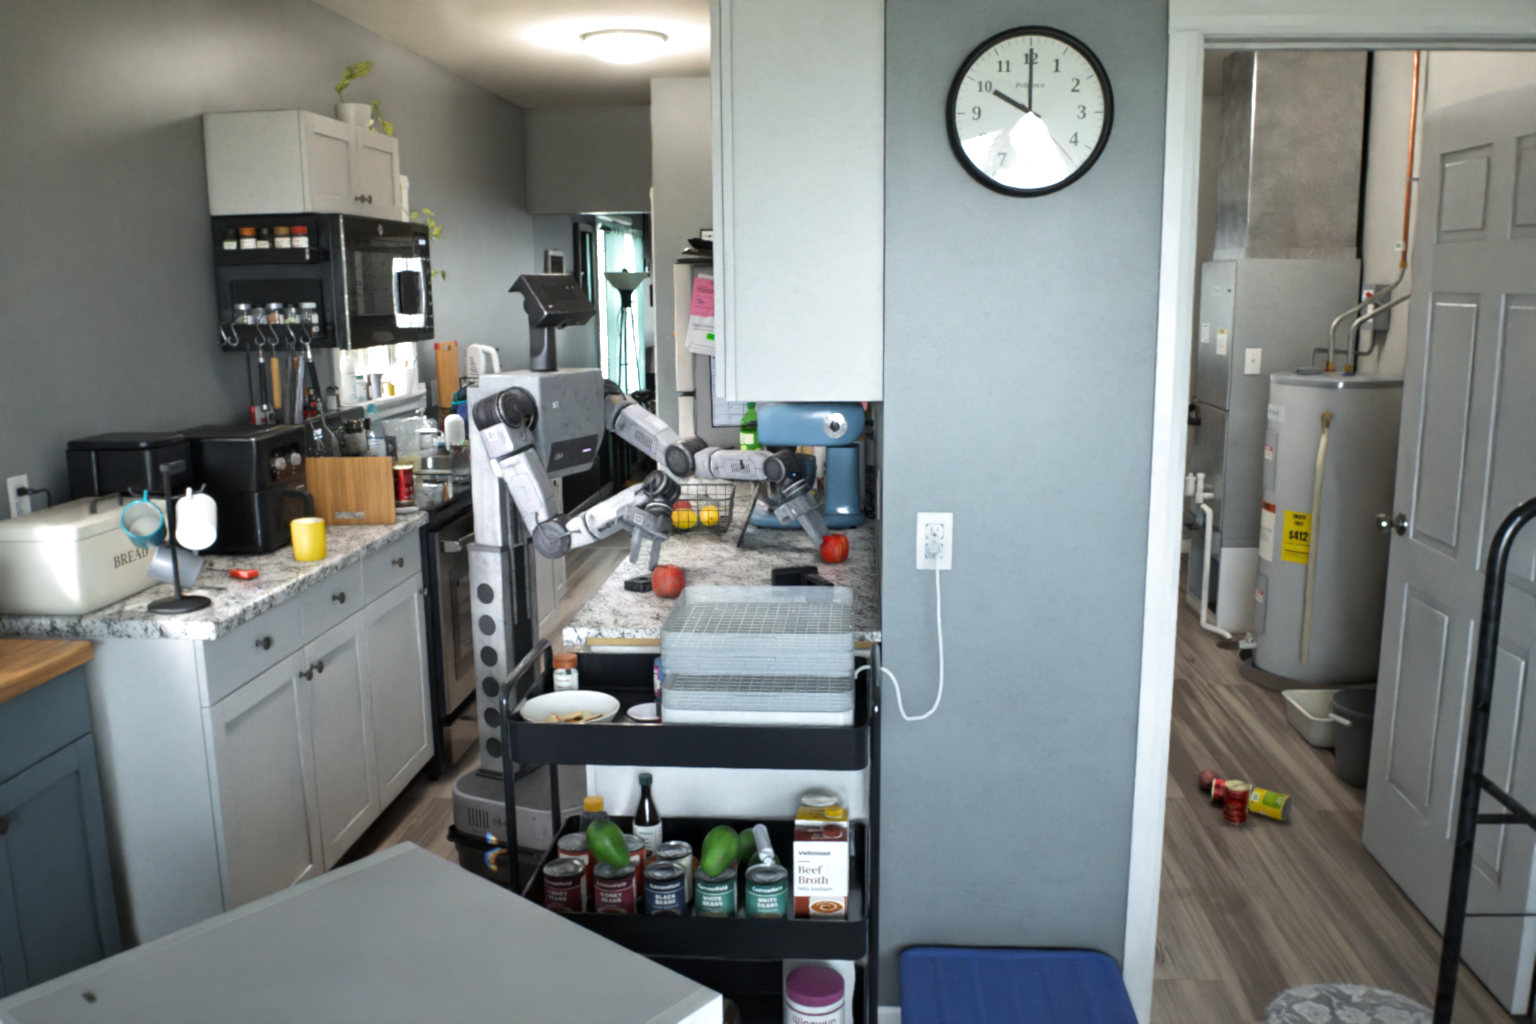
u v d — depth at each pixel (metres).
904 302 2.305
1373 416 4.528
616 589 2.792
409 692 3.761
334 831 3.217
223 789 2.634
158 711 2.588
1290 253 5.311
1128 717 2.423
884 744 2.473
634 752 2.053
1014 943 2.534
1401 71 4.888
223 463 3.132
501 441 2.940
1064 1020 2.252
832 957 2.097
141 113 3.321
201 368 3.659
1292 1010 2.673
